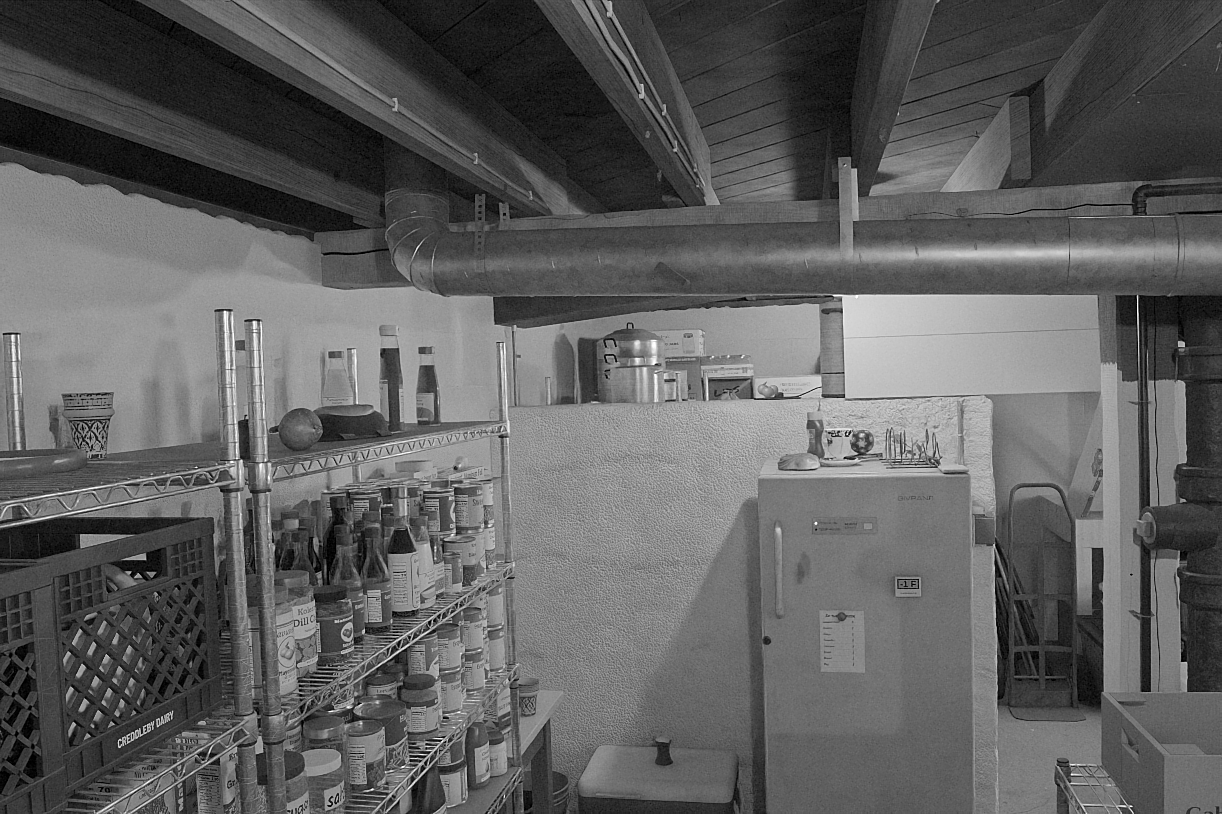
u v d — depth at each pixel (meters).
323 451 1.610
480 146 2.018
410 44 1.663
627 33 1.426
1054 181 2.239
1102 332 2.395
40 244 1.659
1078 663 5.189
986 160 2.523
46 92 1.374
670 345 5.411
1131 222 1.793
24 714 0.982
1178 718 2.043
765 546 3.142
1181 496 2.150
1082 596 5.615
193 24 1.108
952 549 3.032
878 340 3.667
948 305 3.621
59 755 1.028
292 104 2.063
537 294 2.221
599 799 3.521
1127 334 2.276
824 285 1.984
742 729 3.877
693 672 3.908
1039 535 6.506
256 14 1.176
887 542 3.069
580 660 3.991
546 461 3.988
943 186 3.313
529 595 4.020
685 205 2.471
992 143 2.435
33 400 1.636
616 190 3.231
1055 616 6.416
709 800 3.443
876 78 1.483
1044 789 4.167
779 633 3.143
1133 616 2.296
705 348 5.867
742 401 3.866
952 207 2.342
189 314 2.072
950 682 3.047
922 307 3.639
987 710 3.600
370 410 1.979
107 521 1.386
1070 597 5.117
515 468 4.011
